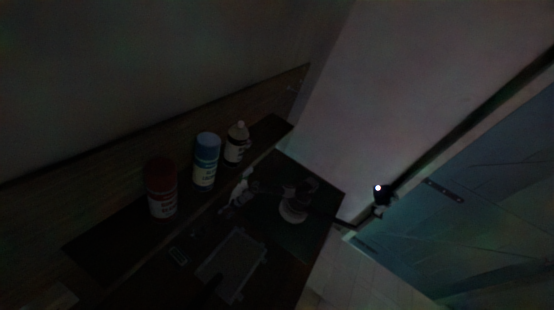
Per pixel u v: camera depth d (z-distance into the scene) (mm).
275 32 740
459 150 1370
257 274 980
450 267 1837
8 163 328
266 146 921
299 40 944
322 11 974
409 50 1293
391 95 1456
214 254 976
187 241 984
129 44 369
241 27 580
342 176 1975
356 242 2220
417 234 1833
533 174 1264
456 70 1238
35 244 420
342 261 2115
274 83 936
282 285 980
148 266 872
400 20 1248
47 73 305
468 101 1280
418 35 1242
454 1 1118
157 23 388
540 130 1167
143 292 812
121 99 412
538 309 1712
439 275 1932
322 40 1203
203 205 644
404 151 1596
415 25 1228
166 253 903
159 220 553
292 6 736
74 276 566
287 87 1104
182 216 600
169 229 565
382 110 1530
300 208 1159
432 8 1165
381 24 1297
